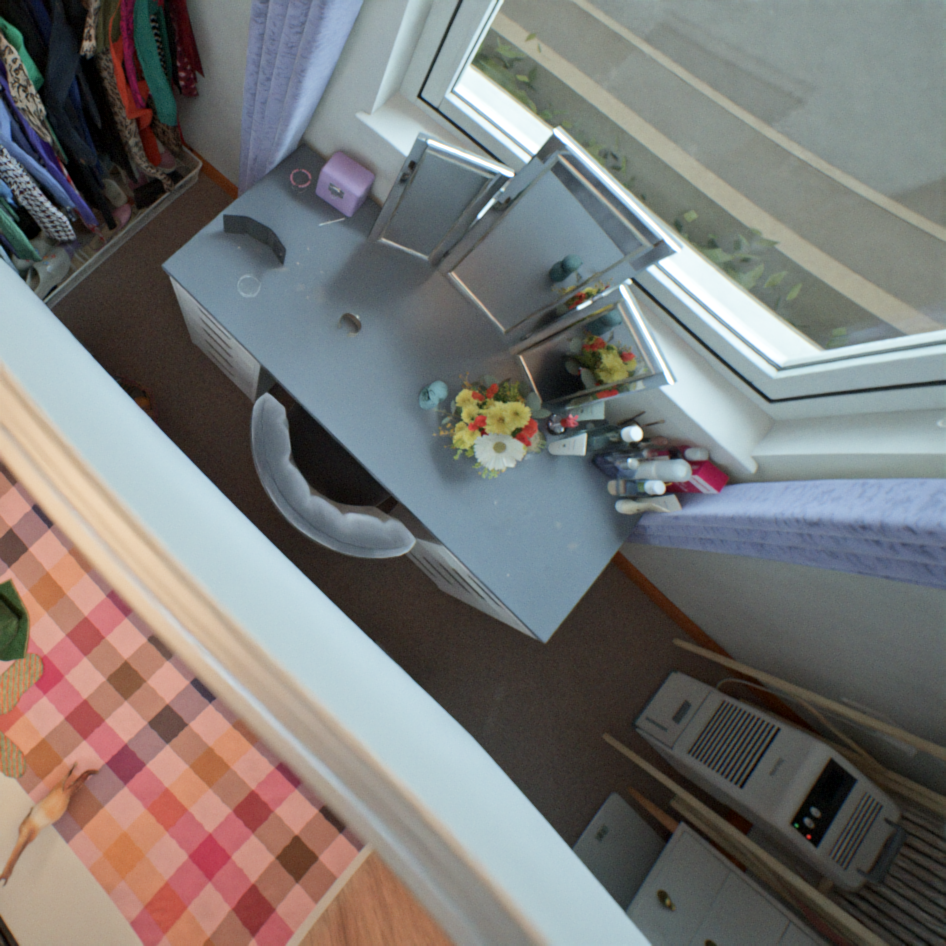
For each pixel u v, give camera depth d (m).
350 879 1.035
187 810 1.074
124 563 0.274
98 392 0.677
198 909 1.027
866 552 0.800
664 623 1.851
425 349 1.376
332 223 1.465
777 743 1.413
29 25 1.008
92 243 2.194
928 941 1.254
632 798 1.713
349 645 0.630
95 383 0.752
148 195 2.142
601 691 1.798
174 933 1.017
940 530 0.695
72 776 1.092
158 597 0.269
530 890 0.270
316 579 1.925
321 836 1.058
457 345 1.378
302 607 0.568
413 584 1.913
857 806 1.316
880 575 0.817
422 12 0.993
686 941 1.359
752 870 1.465
